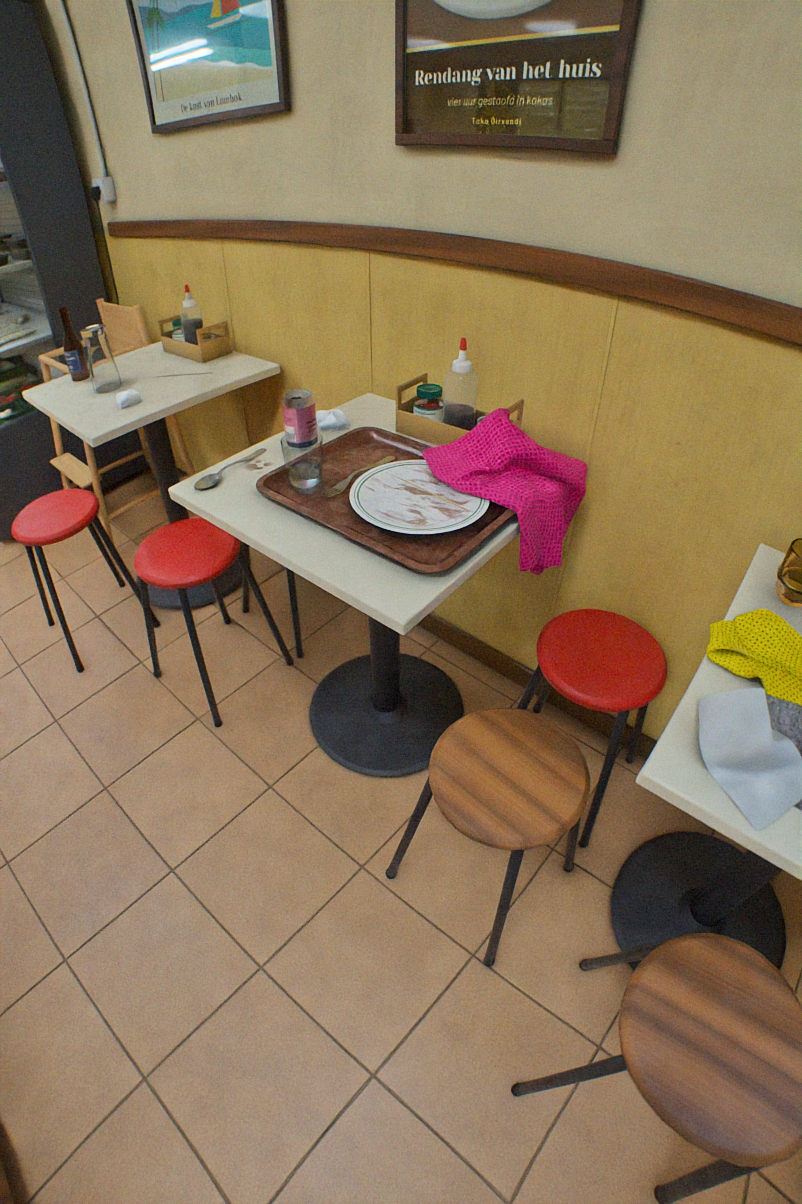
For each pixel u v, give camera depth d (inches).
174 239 63.59
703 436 37.03
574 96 29.31
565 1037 37.55
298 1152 31.86
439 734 58.79
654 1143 31.95
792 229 26.57
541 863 48.86
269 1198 29.98
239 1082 34.99
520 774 35.88
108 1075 34.60
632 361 37.64
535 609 57.22
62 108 60.71
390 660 54.46
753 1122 20.87
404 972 41.78
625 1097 34.10
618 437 41.62
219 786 54.49
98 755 56.45
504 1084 35.21
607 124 28.88
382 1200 30.03
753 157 25.86
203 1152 31.60
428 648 68.92
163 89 50.19
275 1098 34.33
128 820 51.10
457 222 40.25
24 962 40.05
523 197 35.87
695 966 26.25
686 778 23.25
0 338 73.02
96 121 61.08
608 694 40.70
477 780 35.60
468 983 41.06
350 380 57.40
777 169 25.47
